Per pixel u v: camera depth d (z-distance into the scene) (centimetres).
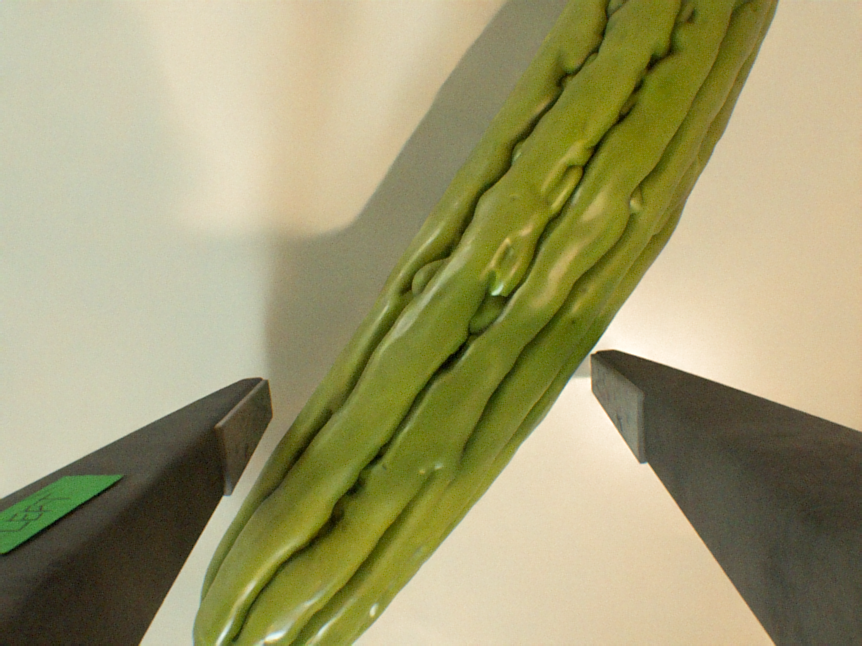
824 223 15.3
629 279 12.1
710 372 15.4
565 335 11.6
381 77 14.6
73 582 6.6
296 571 11.8
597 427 15.4
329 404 12.3
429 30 14.5
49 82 14.2
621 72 11.2
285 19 14.4
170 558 8.9
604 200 11.1
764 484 7.2
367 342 12.1
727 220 15.2
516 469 15.4
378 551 11.9
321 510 11.9
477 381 11.4
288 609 11.9
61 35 14.2
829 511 6.3
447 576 15.5
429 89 14.6
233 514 15.1
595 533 15.6
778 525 6.8
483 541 15.5
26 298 14.5
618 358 13.3
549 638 15.7
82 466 9.3
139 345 14.7
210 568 13.2
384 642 15.5
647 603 15.8
